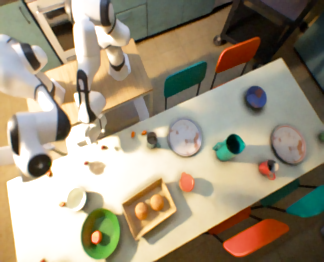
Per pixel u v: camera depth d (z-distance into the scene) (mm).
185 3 2174
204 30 2515
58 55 2097
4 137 2035
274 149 1284
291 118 1353
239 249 1052
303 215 1114
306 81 2331
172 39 2460
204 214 1156
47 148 717
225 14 2603
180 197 1181
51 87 1229
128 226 1126
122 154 1248
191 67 1328
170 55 2388
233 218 1428
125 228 1123
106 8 764
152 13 2089
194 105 1363
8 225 1794
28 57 756
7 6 1455
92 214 1089
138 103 2022
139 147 1264
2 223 1798
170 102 2203
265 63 2170
